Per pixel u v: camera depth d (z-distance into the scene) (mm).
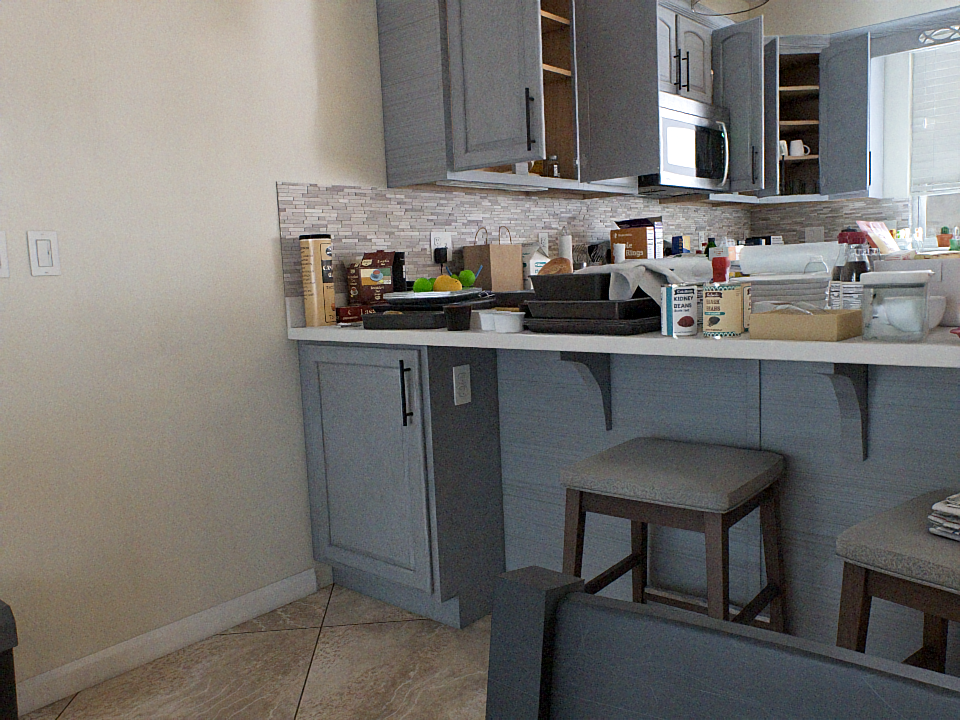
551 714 372
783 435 1869
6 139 1928
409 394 2241
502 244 3374
